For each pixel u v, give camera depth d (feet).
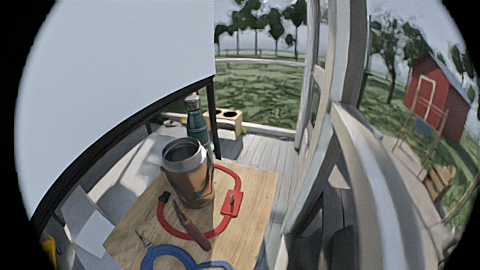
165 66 1.727
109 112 1.048
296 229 2.449
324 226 1.362
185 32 1.881
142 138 5.932
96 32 0.585
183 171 1.015
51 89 0.315
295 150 5.331
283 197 3.653
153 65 1.512
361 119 0.850
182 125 6.928
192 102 1.242
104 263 0.994
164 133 6.306
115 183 2.733
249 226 1.148
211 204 1.333
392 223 0.247
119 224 0.934
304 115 4.691
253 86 14.842
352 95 1.067
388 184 0.377
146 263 0.698
